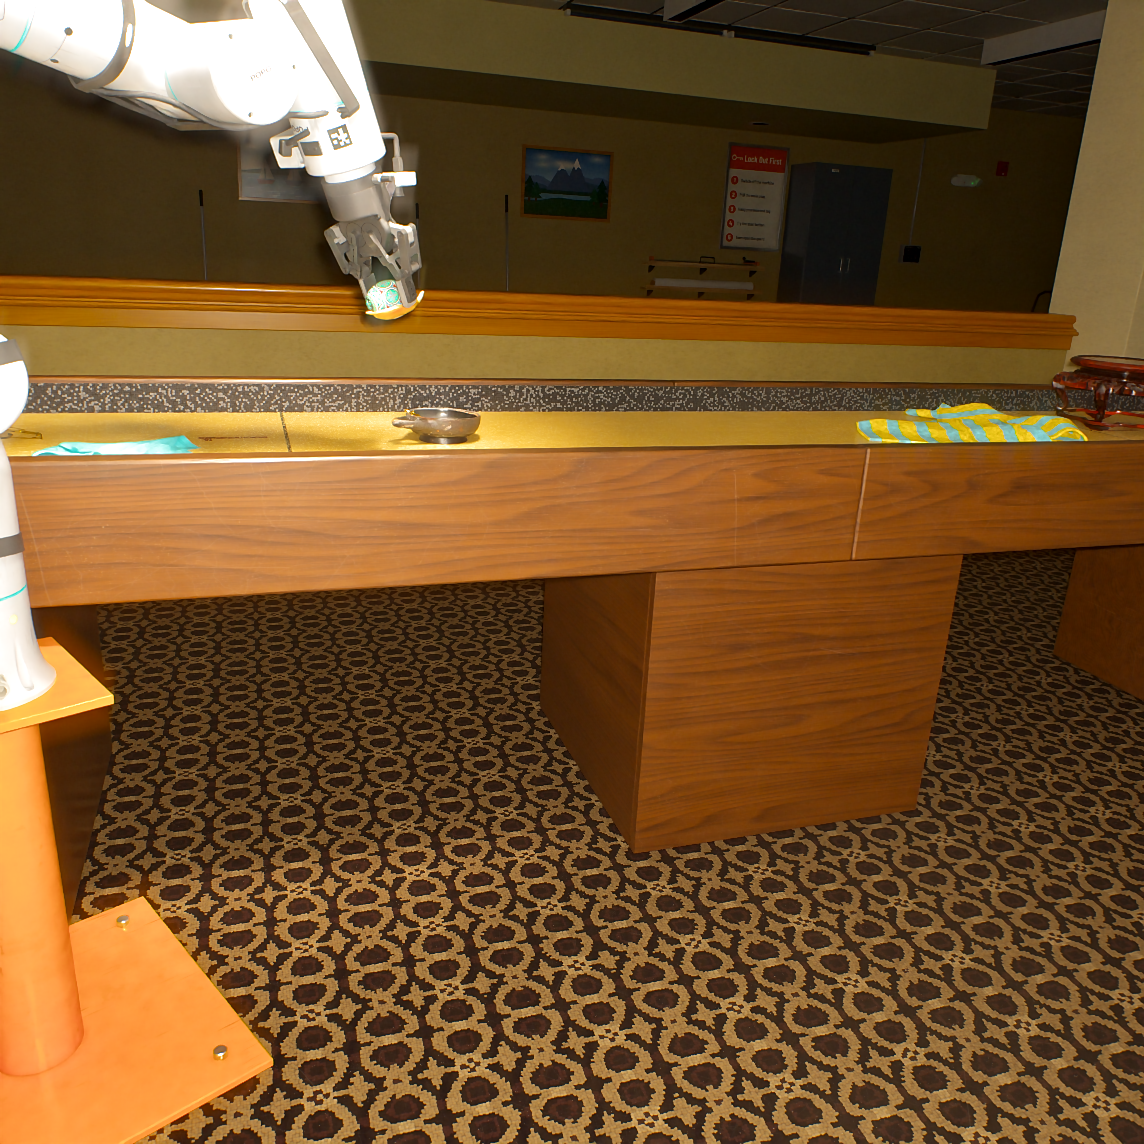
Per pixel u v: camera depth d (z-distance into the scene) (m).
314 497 1.251
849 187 9.082
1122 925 1.654
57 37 0.963
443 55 6.647
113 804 1.851
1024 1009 1.453
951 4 6.075
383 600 2.978
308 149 1.116
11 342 0.941
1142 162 3.678
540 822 1.868
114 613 2.767
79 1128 1.165
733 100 7.377
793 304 3.602
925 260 10.115
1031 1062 1.355
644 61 7.077
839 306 3.663
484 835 1.817
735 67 7.297
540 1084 1.280
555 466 1.341
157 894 1.606
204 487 1.204
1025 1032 1.409
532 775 2.033
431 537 1.318
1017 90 8.791
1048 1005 1.464
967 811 1.982
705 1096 1.274
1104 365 2.084
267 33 1.005
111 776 1.945
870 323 3.704
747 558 1.488
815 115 7.898
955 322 3.846
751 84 7.376
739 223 9.338
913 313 3.763
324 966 1.468
